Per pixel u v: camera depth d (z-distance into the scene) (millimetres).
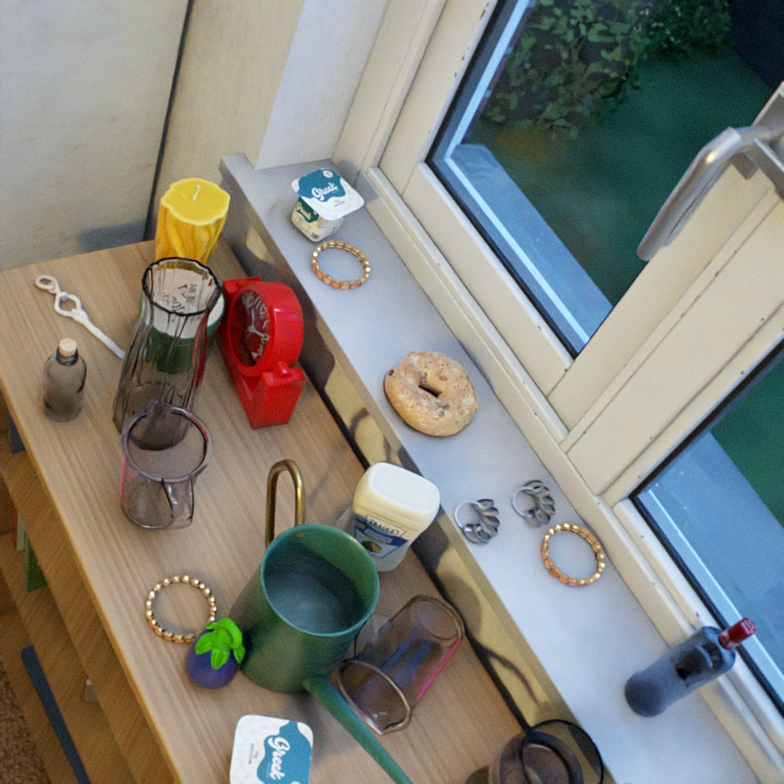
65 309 1018
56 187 1205
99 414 957
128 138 1202
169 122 1234
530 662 838
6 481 1202
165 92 1172
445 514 887
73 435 934
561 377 931
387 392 933
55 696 1343
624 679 841
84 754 1306
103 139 1181
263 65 1004
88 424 946
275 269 1098
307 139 1081
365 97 1041
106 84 1113
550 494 936
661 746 813
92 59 1073
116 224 1321
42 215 1232
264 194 1056
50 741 1589
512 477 934
